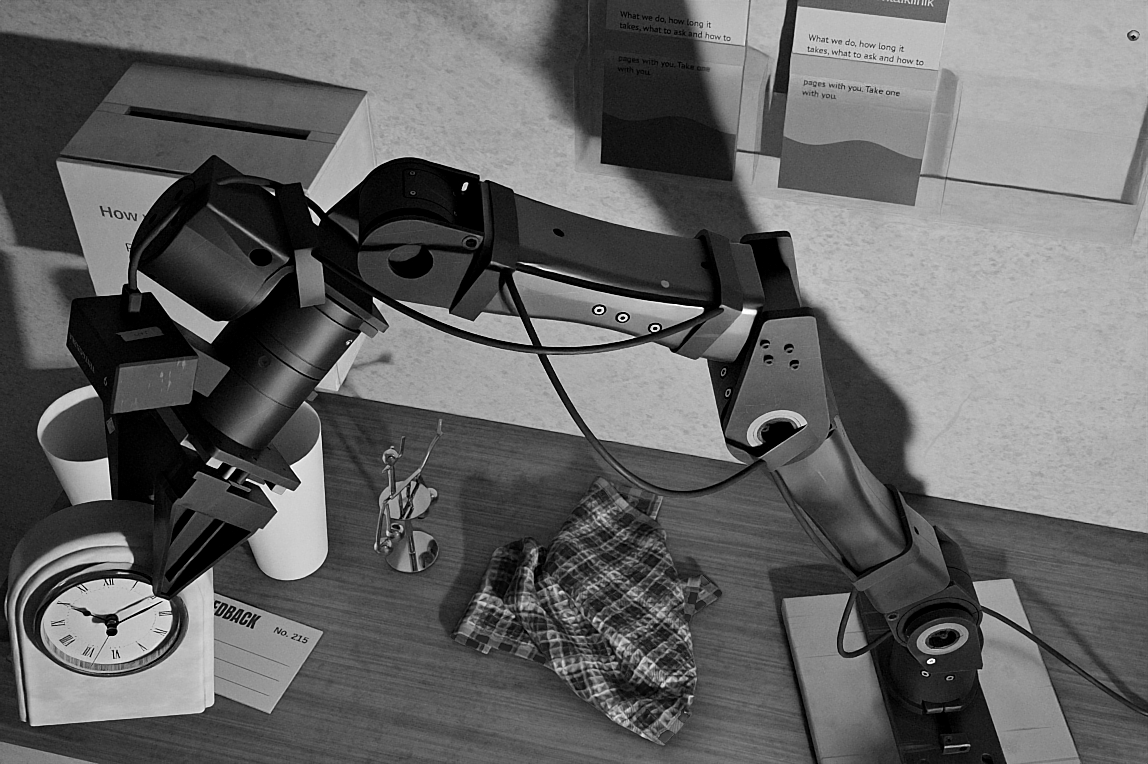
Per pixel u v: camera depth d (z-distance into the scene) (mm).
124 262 1229
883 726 1194
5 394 1618
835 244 1218
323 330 874
